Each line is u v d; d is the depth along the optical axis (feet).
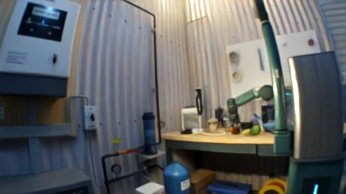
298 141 1.337
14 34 1.258
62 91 1.965
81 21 2.664
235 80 4.846
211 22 5.696
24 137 1.658
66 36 1.988
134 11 4.024
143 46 4.268
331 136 1.073
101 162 2.877
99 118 3.047
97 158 2.828
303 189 1.156
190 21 6.173
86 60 2.842
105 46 3.252
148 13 4.307
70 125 2.307
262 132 3.299
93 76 2.983
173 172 3.240
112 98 3.338
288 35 3.809
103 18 3.214
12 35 1.233
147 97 4.239
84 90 2.778
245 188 3.643
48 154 2.035
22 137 1.561
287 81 3.893
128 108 3.702
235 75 4.973
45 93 1.734
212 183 4.312
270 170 4.126
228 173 5.029
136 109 3.899
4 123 1.388
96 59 3.041
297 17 3.628
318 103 1.206
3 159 1.280
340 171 0.904
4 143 1.370
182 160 5.199
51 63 1.795
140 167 3.755
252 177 4.434
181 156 5.166
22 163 1.586
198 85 5.955
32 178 1.455
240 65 4.865
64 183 1.597
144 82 4.180
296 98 1.392
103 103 3.132
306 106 1.298
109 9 3.343
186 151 5.524
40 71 1.650
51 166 2.022
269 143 2.662
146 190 2.640
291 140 1.599
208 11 5.753
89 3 2.893
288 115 3.914
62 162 2.222
